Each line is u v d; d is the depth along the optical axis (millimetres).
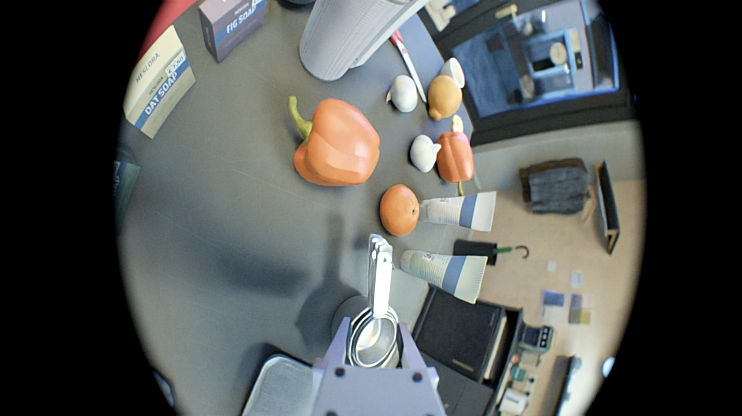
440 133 376
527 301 1176
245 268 152
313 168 158
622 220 601
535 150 1425
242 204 154
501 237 1739
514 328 1130
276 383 151
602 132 734
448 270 225
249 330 145
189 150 113
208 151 129
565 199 1125
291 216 188
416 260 261
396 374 81
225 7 85
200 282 116
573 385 453
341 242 226
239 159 152
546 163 1227
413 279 308
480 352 926
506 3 862
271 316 164
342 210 229
